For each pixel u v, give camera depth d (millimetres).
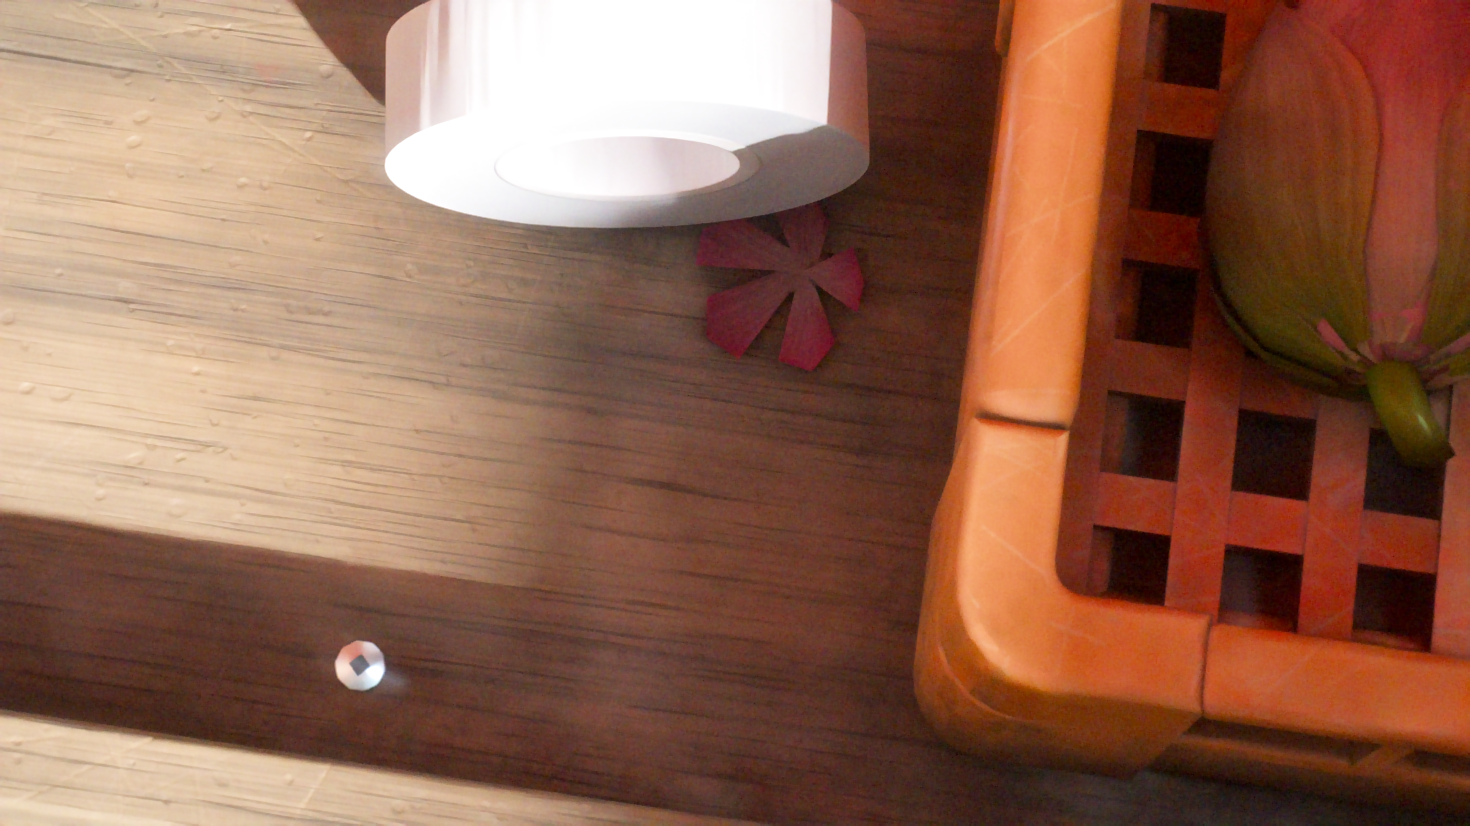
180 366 578
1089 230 491
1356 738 473
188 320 580
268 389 577
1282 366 539
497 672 564
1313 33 541
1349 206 521
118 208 586
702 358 577
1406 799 538
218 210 585
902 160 586
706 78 516
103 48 593
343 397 576
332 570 569
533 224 584
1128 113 575
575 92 515
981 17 593
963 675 500
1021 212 491
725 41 519
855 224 583
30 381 578
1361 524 557
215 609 567
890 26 592
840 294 578
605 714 562
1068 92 495
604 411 575
